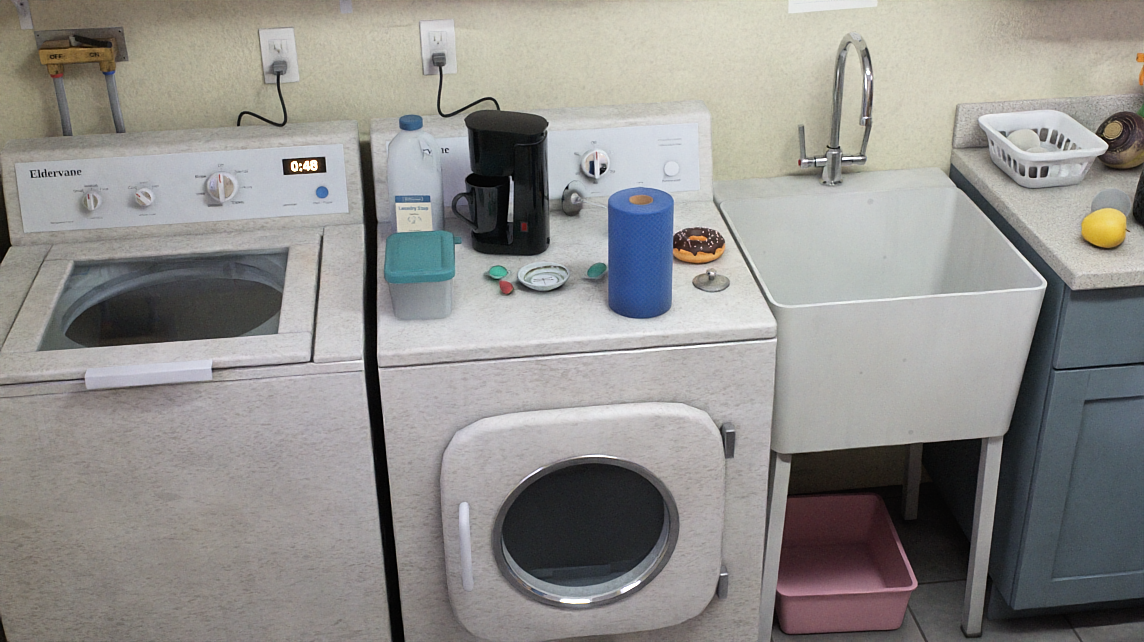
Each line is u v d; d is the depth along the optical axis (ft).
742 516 8.455
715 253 8.454
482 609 8.385
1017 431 9.336
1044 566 9.485
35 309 8.025
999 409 8.906
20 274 8.514
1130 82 10.051
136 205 8.905
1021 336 8.618
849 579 10.484
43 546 7.943
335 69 9.291
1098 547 9.497
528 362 7.754
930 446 11.022
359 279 8.382
